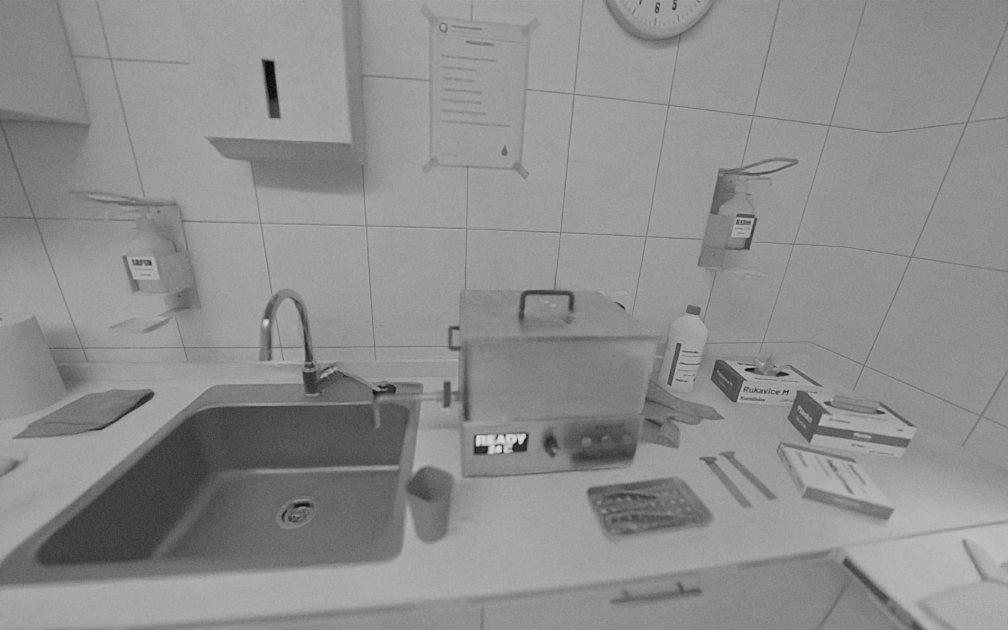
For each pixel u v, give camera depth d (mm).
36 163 710
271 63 705
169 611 407
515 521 559
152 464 660
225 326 880
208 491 793
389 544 508
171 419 740
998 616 425
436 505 474
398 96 762
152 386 858
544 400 589
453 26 728
